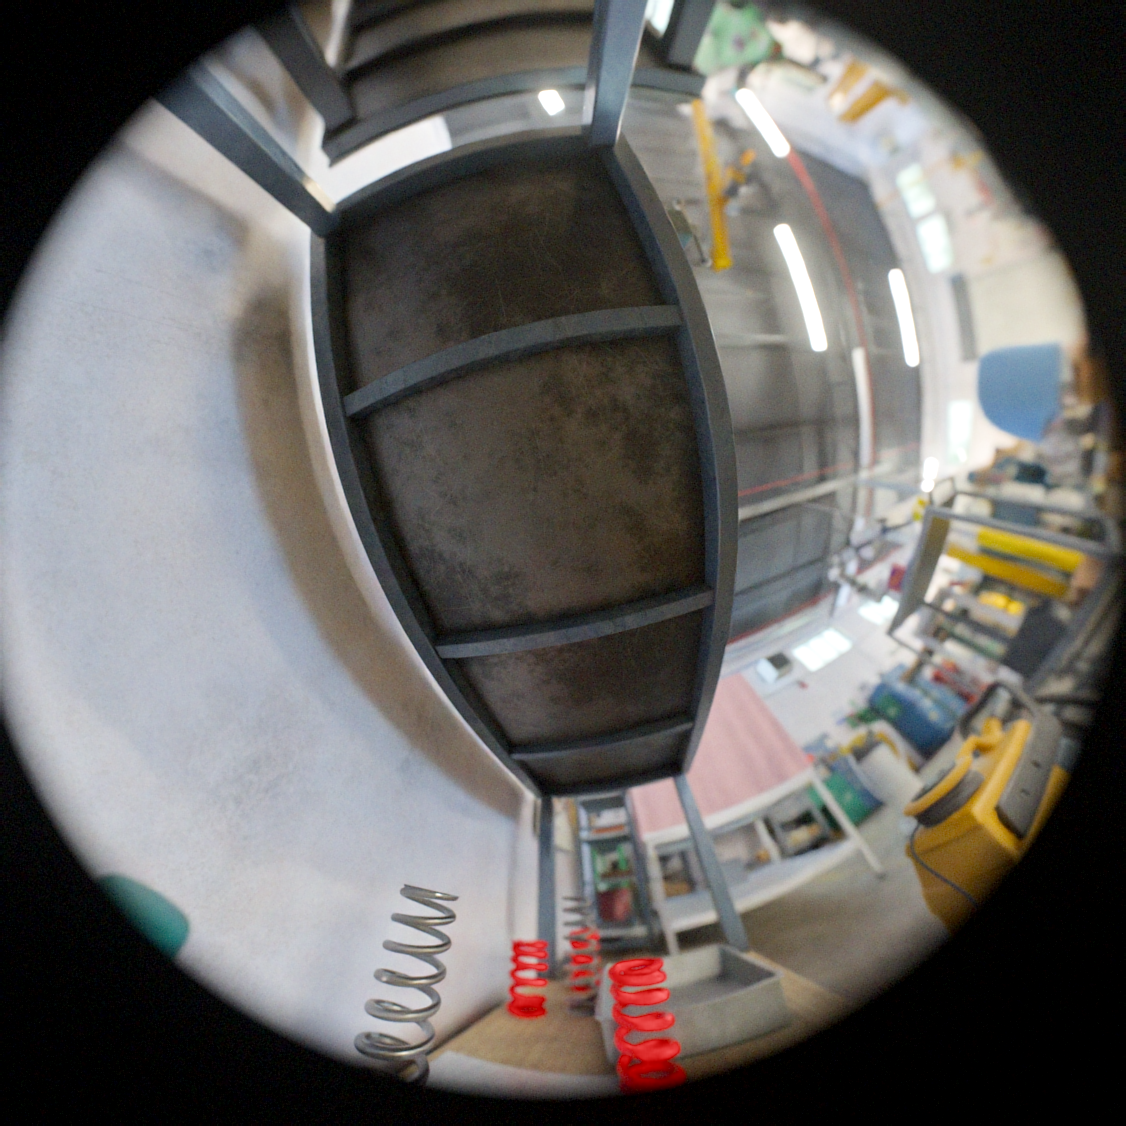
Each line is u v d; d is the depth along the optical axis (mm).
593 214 269
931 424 2816
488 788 562
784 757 825
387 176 186
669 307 293
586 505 424
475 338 314
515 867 432
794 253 1820
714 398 323
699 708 528
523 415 384
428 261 297
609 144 171
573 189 249
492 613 486
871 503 3896
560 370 363
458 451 400
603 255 298
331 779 195
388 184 195
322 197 150
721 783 879
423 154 861
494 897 278
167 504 107
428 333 341
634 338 344
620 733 609
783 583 4527
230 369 176
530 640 456
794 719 2652
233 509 196
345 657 333
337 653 320
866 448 2725
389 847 194
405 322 332
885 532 700
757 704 1266
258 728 143
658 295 318
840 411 3122
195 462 142
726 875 556
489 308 331
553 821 591
